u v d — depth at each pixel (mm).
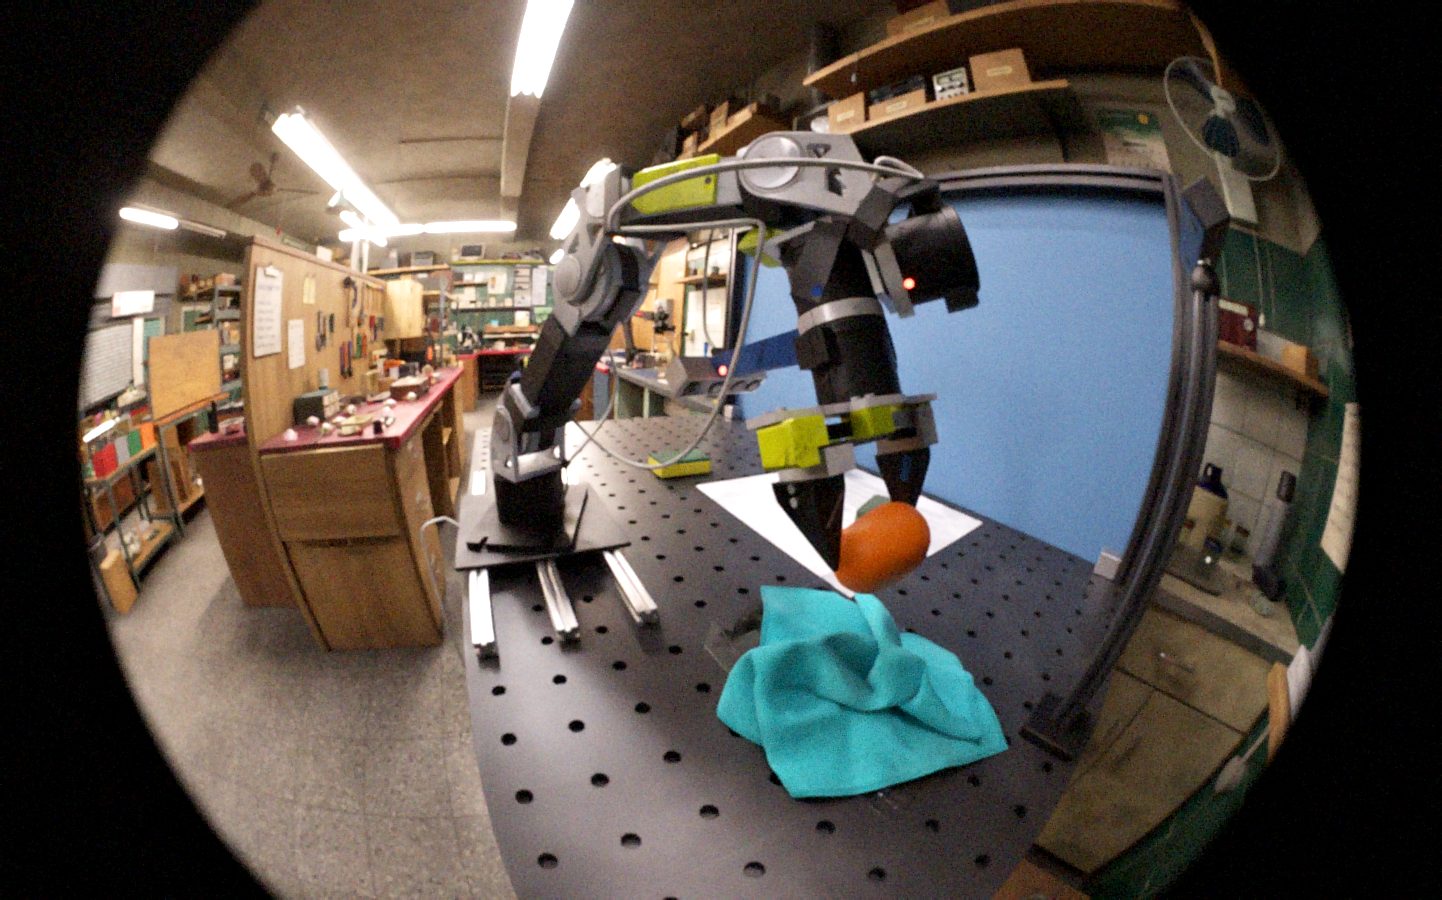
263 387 717
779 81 1811
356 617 974
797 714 223
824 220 216
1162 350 316
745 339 1230
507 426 405
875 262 209
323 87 873
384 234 4191
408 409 1304
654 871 127
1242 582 251
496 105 2058
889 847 136
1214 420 463
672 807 175
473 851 470
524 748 199
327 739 559
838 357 219
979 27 566
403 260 5121
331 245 4336
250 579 841
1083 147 642
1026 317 521
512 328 6363
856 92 1212
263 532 890
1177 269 246
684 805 177
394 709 818
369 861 262
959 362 650
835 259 216
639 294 338
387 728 734
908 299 204
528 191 4244
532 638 311
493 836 540
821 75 1119
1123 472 394
